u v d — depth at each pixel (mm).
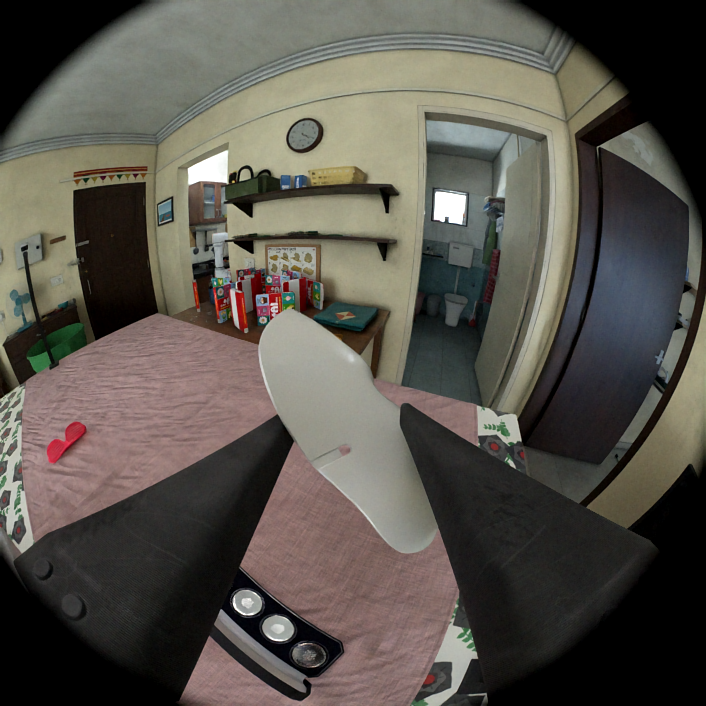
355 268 1502
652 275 402
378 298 1521
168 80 716
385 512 72
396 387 606
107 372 583
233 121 1309
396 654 98
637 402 621
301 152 1269
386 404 114
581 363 901
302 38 618
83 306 1602
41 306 1092
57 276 1209
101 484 254
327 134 1157
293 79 989
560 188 708
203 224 2901
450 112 804
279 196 1376
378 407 107
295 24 466
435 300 3561
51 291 1180
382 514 71
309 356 109
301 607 168
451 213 3202
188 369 645
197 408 500
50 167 630
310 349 114
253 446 62
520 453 372
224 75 913
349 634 132
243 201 1448
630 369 650
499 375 1496
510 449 388
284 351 101
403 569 215
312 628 136
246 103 1192
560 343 973
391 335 1587
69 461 259
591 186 524
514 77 450
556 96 369
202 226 2900
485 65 492
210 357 715
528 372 1236
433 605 156
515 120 641
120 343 780
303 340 117
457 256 3215
